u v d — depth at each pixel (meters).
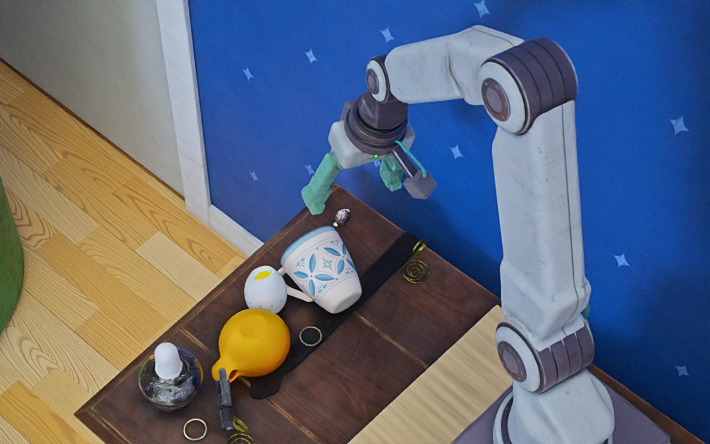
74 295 2.115
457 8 1.313
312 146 1.756
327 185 1.270
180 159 2.102
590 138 1.299
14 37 2.321
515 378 1.089
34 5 2.147
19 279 2.081
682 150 1.210
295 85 1.674
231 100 1.843
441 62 0.997
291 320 1.520
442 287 1.560
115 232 2.204
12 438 1.941
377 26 1.442
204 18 1.732
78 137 2.342
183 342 1.494
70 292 2.119
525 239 0.986
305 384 1.464
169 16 1.776
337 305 1.486
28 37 2.270
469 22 1.315
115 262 2.162
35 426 1.956
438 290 1.557
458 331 1.519
